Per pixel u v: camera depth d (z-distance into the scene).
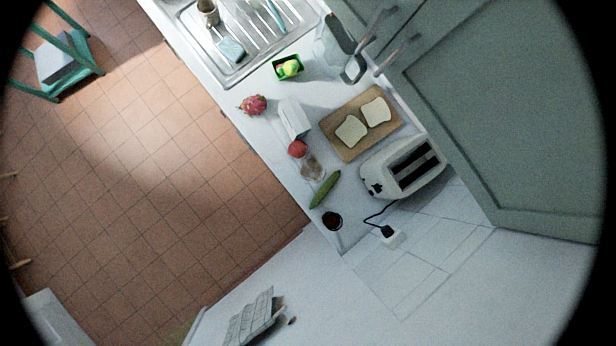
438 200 0.896
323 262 1.150
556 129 0.316
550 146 0.340
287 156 1.052
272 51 1.058
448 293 0.530
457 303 0.491
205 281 1.871
